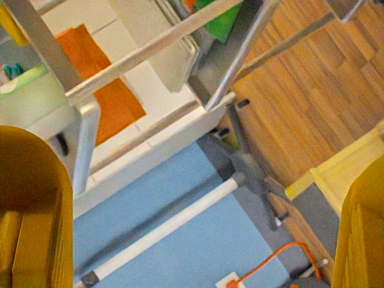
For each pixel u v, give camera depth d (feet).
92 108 4.802
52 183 0.611
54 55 4.829
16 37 5.087
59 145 6.244
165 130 11.527
